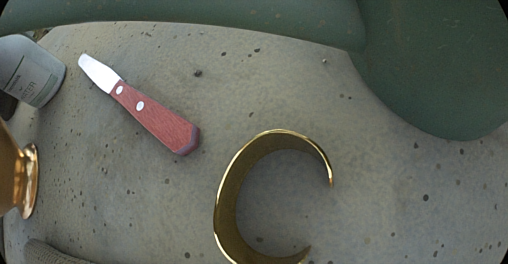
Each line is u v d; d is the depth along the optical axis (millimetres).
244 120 149
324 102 138
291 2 85
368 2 81
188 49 180
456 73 64
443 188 104
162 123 150
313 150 111
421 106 97
